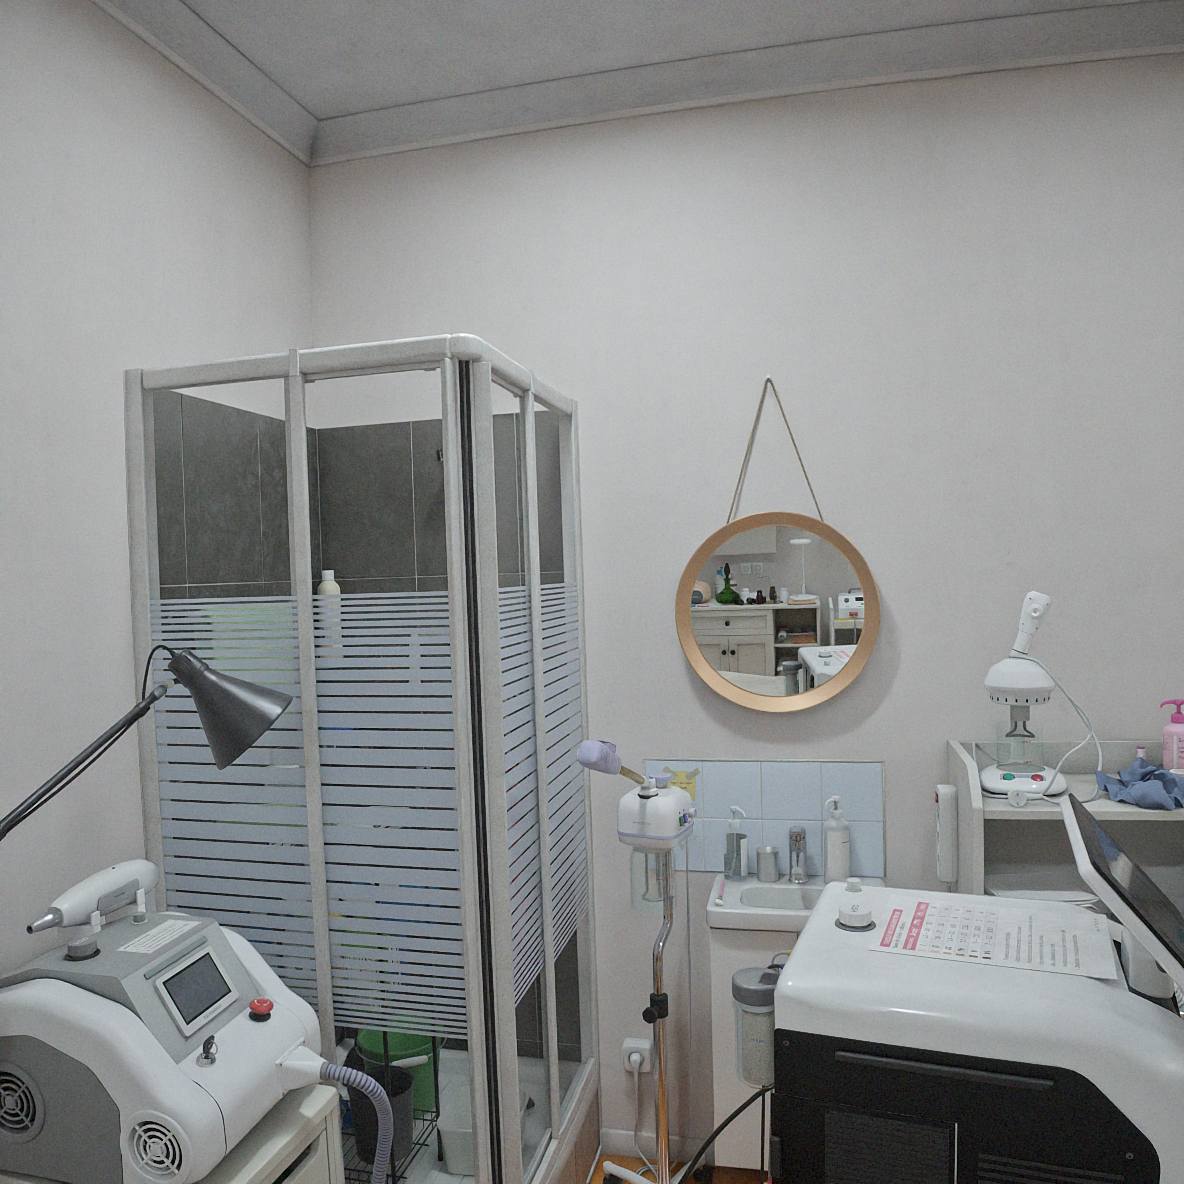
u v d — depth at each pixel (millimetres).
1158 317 2095
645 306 2377
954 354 2205
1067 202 2133
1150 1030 932
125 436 1858
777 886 2250
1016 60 2134
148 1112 1190
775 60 2236
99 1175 1212
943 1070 971
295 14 2002
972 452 2202
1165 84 2071
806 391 2290
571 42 2170
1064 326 2144
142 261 1915
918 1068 981
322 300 2591
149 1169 1196
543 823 2050
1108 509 2134
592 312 2410
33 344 1628
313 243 2593
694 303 2348
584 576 2436
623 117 2368
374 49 2162
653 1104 2434
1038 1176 942
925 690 2244
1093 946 1093
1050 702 2177
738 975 1168
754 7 2044
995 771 2023
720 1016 2123
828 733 2301
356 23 2051
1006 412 2181
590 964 2422
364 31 2085
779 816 2332
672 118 2346
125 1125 1198
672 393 2368
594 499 2424
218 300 2174
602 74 2312
